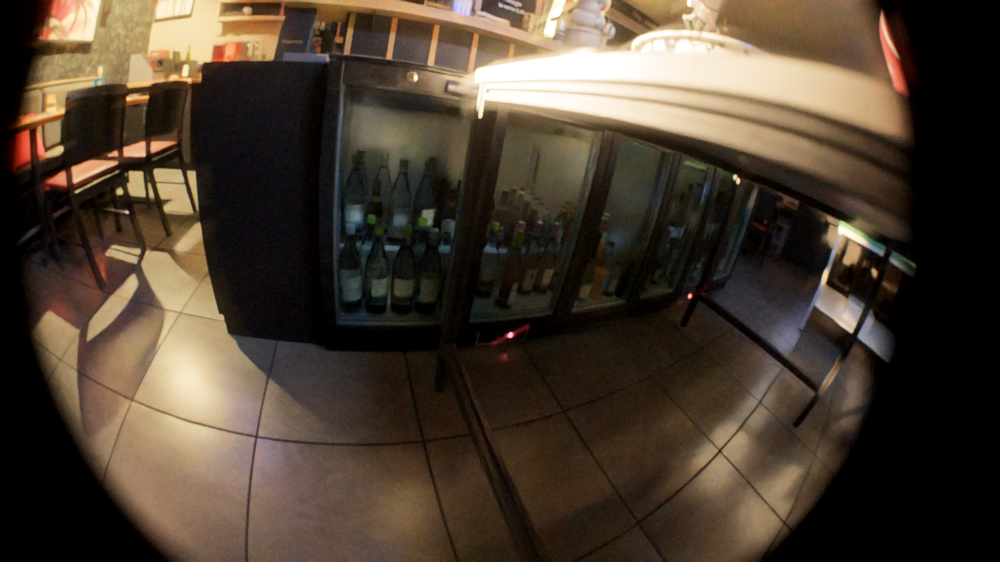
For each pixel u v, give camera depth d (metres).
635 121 0.249
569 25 1.414
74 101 0.415
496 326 1.051
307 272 0.847
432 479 0.573
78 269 0.590
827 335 1.039
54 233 0.451
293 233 0.799
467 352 1.062
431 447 0.667
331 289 0.823
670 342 1.198
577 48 1.419
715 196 1.285
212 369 0.656
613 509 0.478
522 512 0.364
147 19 1.662
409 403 0.800
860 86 0.051
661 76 0.206
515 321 1.072
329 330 0.863
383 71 0.689
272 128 0.696
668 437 0.687
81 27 0.701
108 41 1.153
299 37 0.930
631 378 0.979
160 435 0.357
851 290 1.682
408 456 0.626
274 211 0.763
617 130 0.747
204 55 2.208
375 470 0.563
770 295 1.722
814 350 0.933
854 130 0.063
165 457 0.314
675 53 0.190
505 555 0.382
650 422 0.762
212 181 0.675
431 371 0.944
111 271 0.739
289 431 0.589
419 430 0.714
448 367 0.741
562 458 0.659
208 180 0.670
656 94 0.223
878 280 0.309
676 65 0.190
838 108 0.069
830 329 1.100
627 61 0.243
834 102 0.072
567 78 0.336
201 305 0.879
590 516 0.469
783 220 3.171
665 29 3.152
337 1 0.937
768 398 0.725
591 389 0.929
